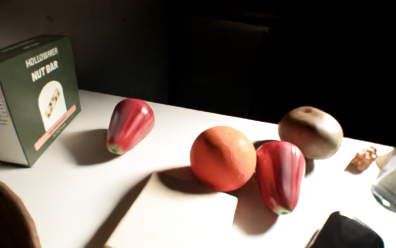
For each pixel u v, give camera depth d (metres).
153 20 0.973
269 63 1.329
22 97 0.218
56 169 0.248
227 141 0.214
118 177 0.250
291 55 1.279
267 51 1.314
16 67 0.203
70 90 0.324
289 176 0.217
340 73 1.270
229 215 0.191
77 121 0.341
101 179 0.244
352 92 1.319
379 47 1.142
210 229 0.177
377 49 1.150
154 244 0.161
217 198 0.206
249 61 1.332
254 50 1.293
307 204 0.244
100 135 0.316
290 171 0.219
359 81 1.275
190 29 1.299
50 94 0.272
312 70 1.298
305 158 0.321
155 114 0.387
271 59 1.314
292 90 1.387
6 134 0.217
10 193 0.131
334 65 1.255
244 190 0.254
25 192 0.213
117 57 0.717
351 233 0.190
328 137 0.272
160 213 0.186
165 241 0.164
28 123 0.233
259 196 0.248
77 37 0.497
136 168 0.266
